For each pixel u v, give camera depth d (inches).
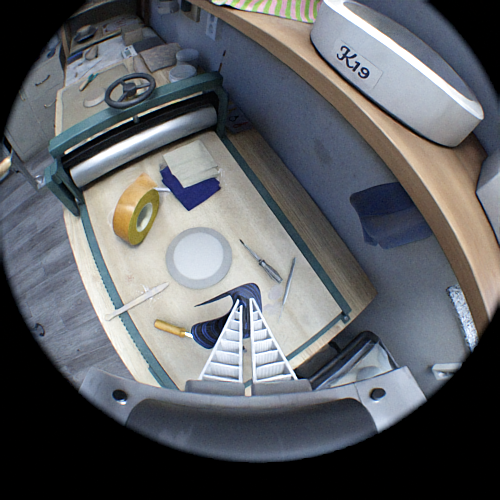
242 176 26.01
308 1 9.89
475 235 5.59
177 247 20.42
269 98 27.38
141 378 15.86
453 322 15.45
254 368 3.71
